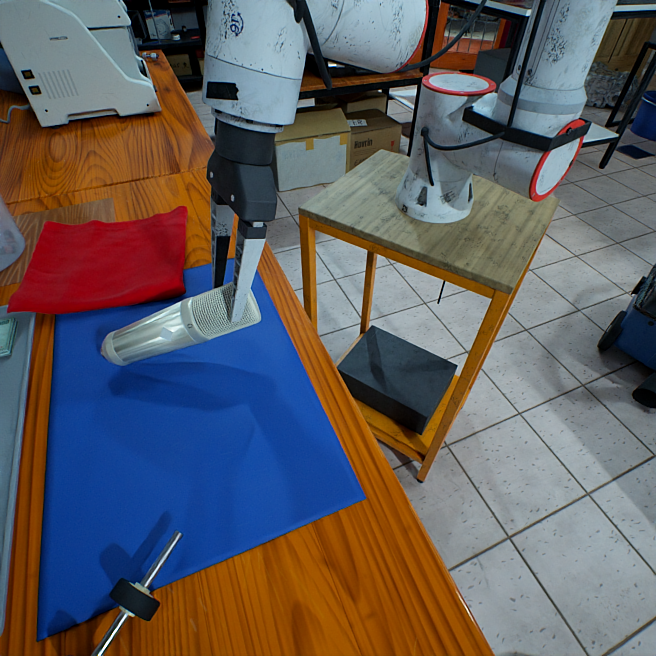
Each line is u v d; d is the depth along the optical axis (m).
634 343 1.402
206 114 3.283
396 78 2.193
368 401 1.174
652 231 2.127
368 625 0.323
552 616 0.955
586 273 1.872
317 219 0.754
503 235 0.702
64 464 0.413
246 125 0.318
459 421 1.326
